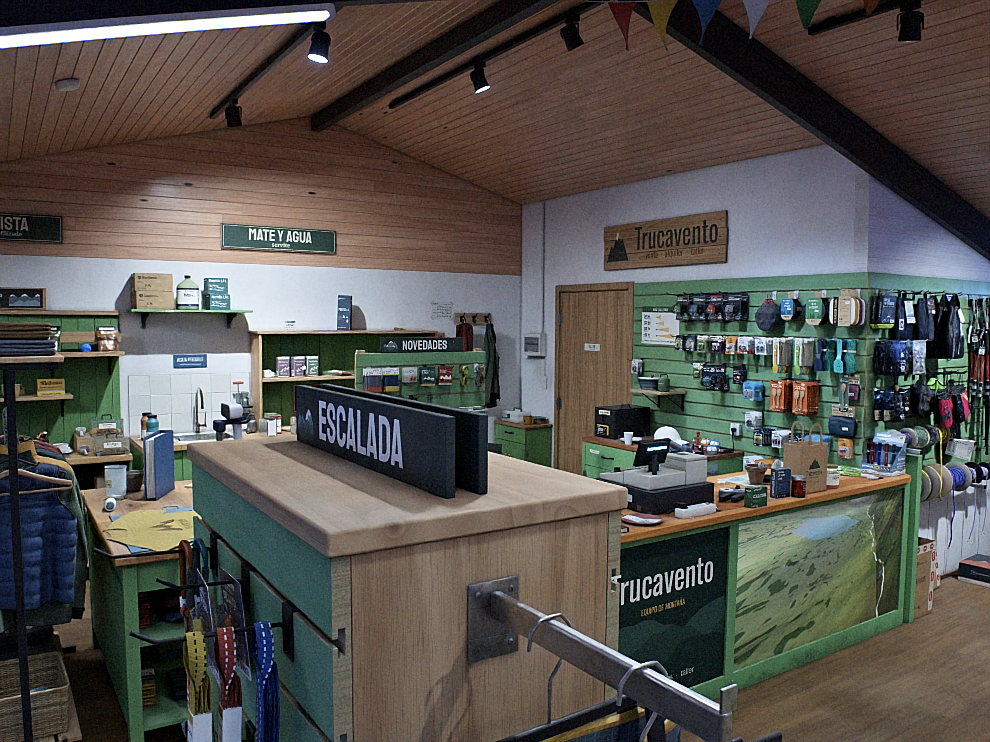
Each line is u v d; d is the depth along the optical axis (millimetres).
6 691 3185
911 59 3715
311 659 739
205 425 5964
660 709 580
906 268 4862
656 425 6113
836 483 4087
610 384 6580
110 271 5622
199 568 1056
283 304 6345
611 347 6557
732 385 5476
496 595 769
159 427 5859
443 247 7127
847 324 4543
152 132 5479
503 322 7531
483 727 786
